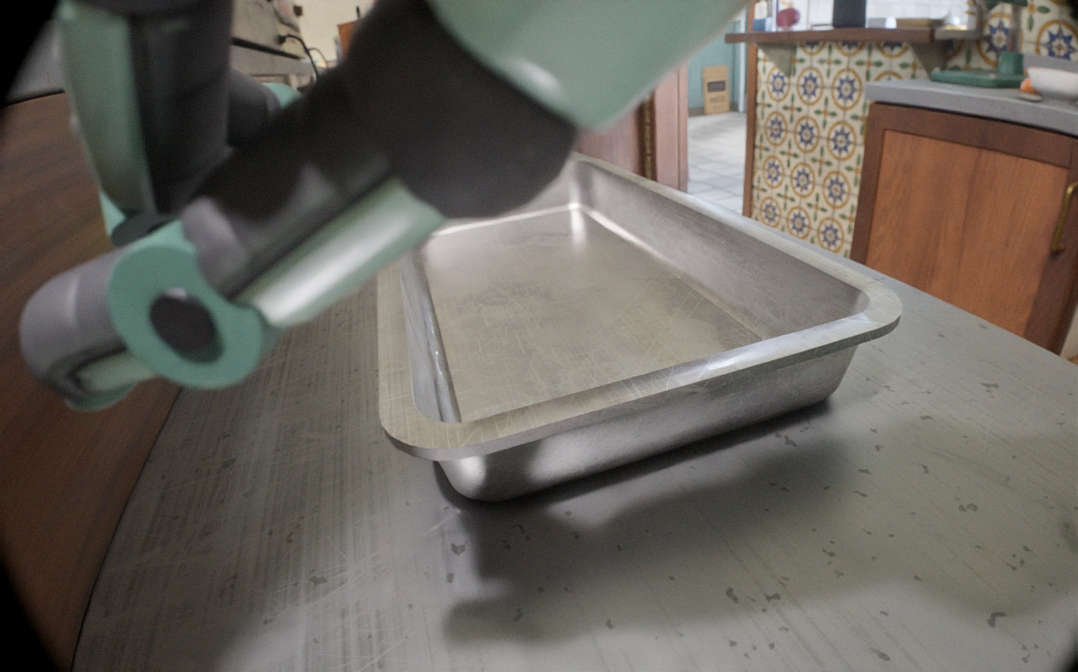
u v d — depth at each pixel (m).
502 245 0.370
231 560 0.153
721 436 0.182
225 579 0.147
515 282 0.309
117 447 0.182
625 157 3.548
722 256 0.260
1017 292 0.979
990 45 1.356
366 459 0.190
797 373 0.171
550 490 0.168
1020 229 0.941
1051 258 0.889
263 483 0.183
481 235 0.395
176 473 0.192
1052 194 0.861
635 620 0.127
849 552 0.135
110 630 0.131
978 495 0.144
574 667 0.118
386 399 0.152
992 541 0.130
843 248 2.165
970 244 1.056
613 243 0.350
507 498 0.161
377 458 0.190
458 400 0.210
